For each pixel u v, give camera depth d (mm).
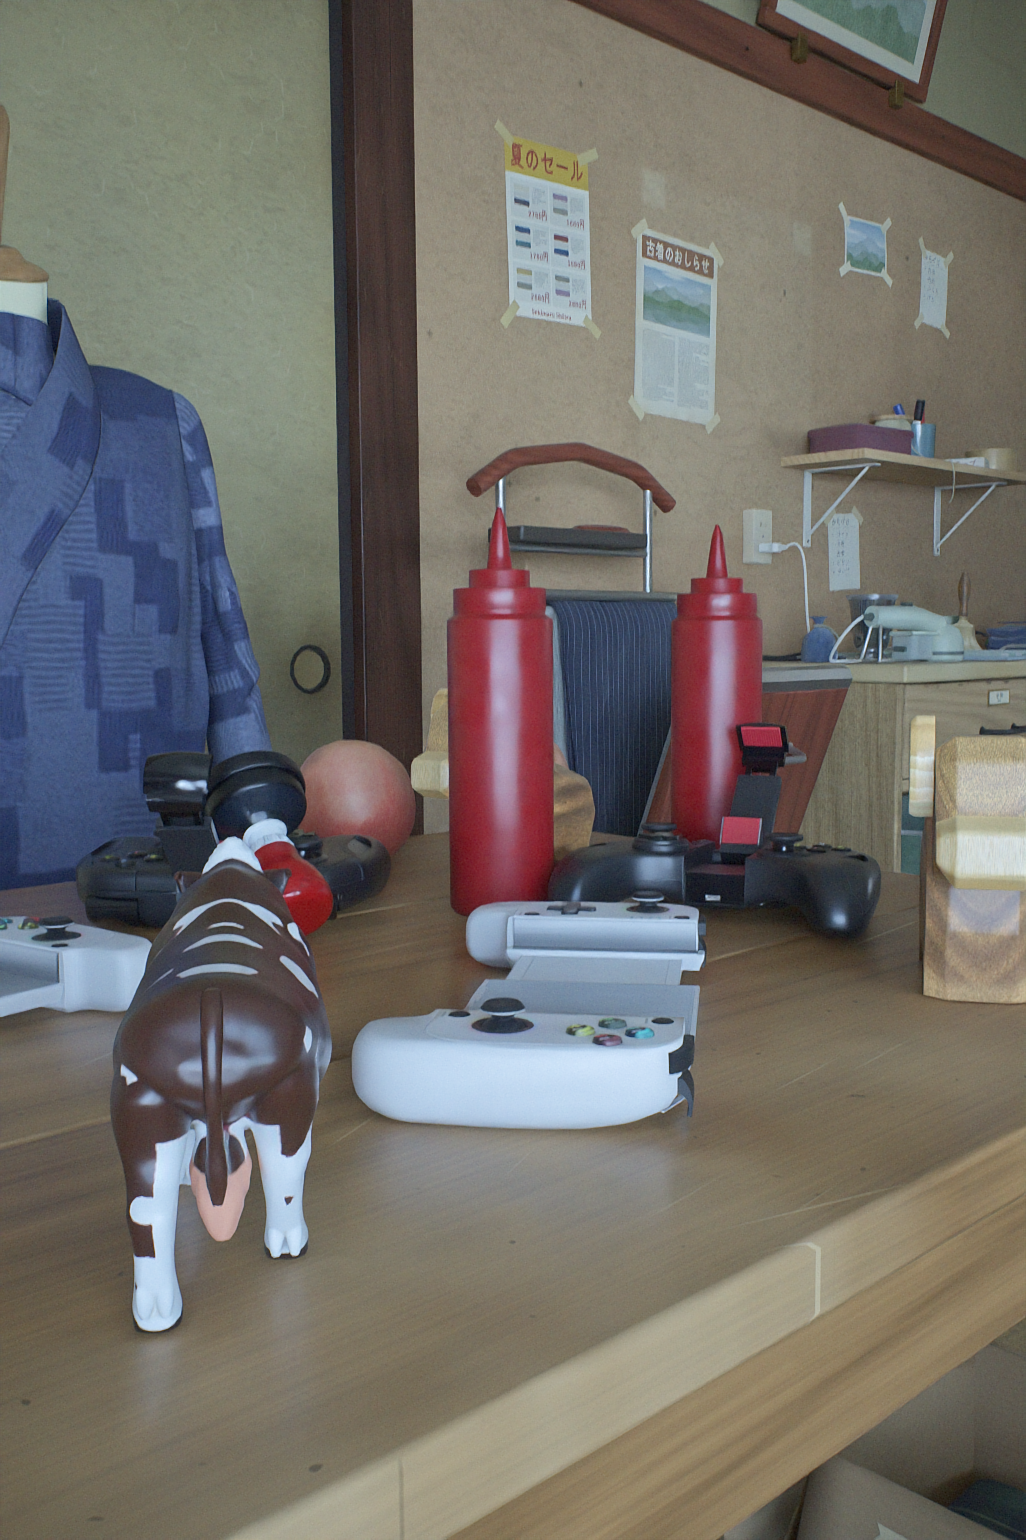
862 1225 350
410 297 1966
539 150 2133
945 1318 453
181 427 1378
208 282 1770
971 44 2982
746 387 2524
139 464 1291
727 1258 325
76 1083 457
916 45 2753
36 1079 462
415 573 2004
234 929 339
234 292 1797
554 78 2147
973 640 2763
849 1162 384
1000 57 3069
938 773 521
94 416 1276
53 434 1235
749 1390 379
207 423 1782
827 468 2622
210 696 1413
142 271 1707
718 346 2461
